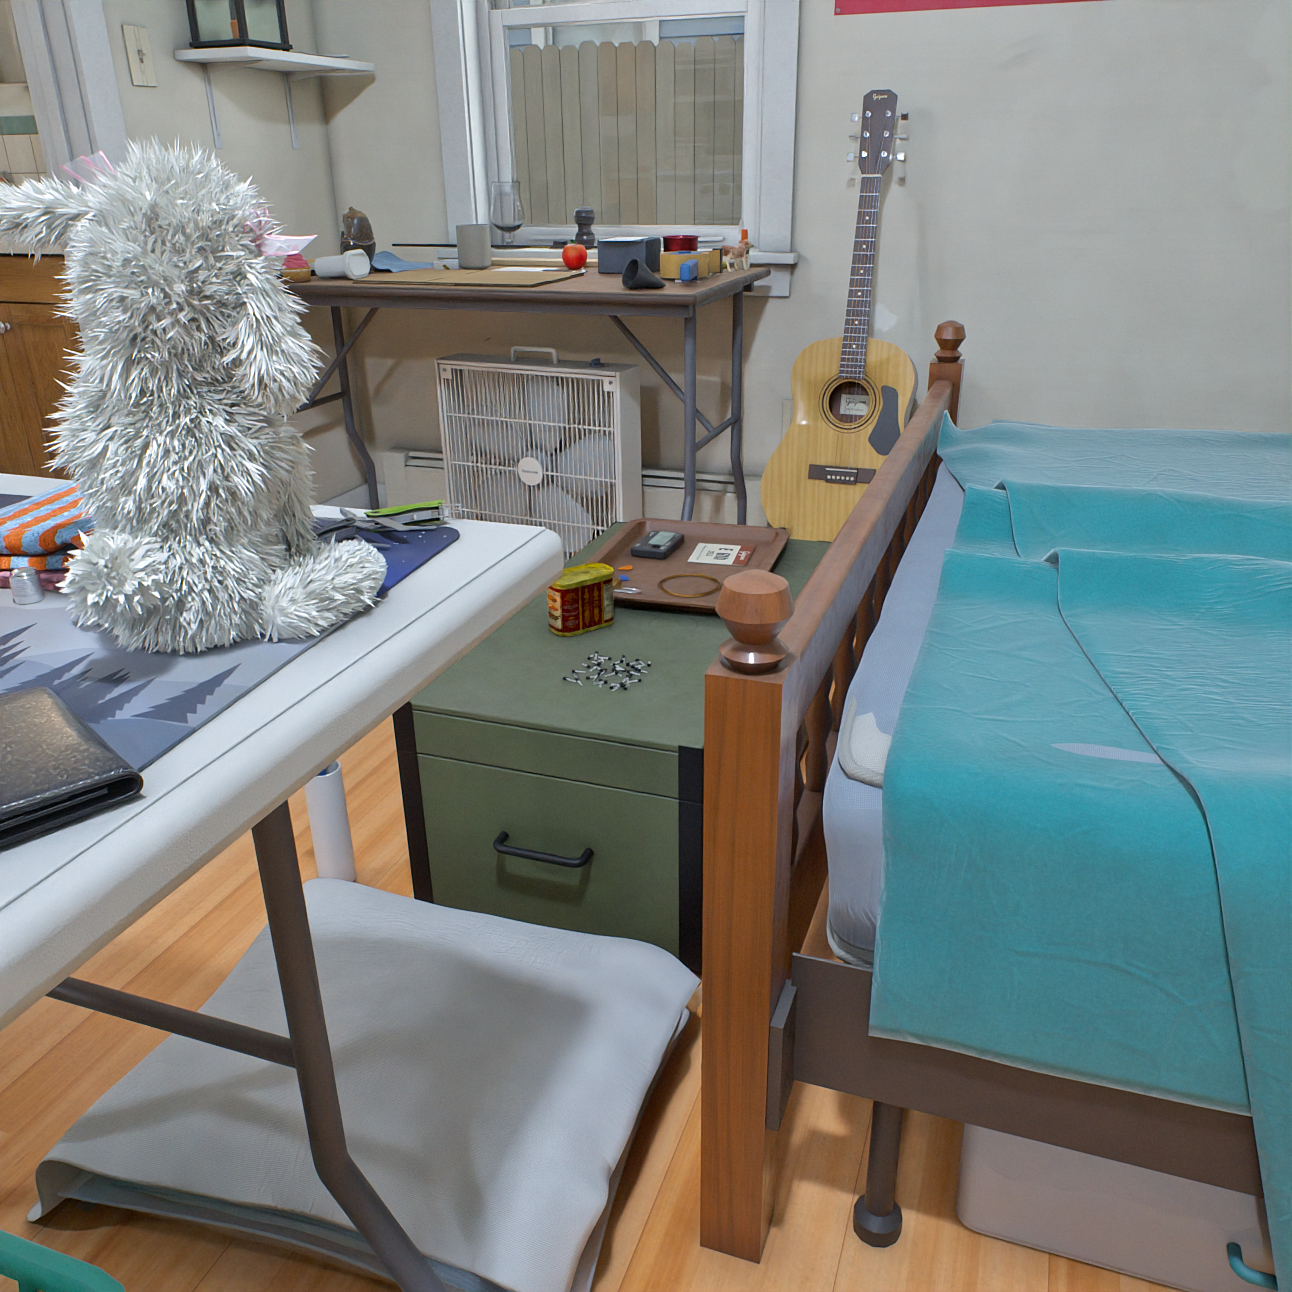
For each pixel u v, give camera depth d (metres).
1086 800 0.856
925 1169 1.154
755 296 2.774
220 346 0.537
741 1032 0.952
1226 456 1.793
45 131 2.303
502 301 2.314
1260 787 0.819
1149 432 1.933
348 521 0.735
